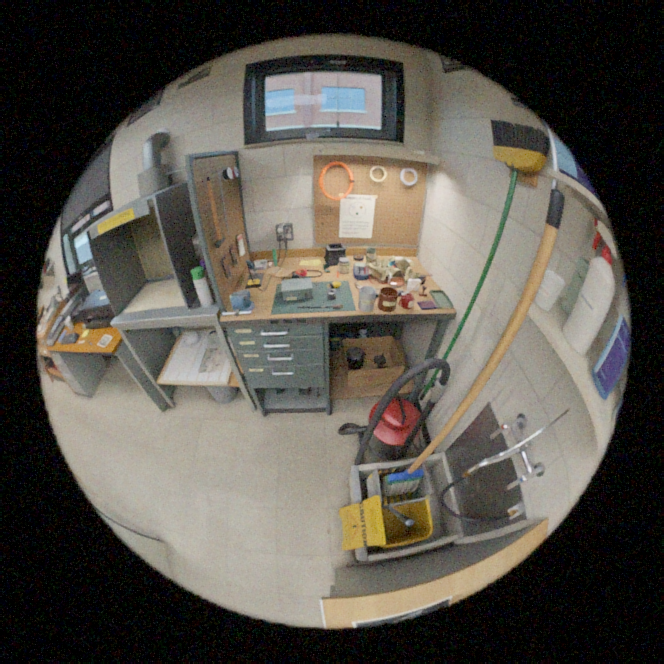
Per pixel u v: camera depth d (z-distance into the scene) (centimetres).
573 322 29.6
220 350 166.7
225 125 91.5
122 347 117.5
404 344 193.8
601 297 21.0
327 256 140.8
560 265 44.9
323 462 139.5
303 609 59.9
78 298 125.6
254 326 107.2
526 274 60.8
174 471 123.8
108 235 90.1
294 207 131.0
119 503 87.6
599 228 17.6
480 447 84.7
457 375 110.7
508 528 50.5
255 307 109.8
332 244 142.3
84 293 123.7
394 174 117.7
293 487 126.3
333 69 83.7
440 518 103.0
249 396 153.9
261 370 127.4
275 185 121.0
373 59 65.7
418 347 163.6
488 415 82.1
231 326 105.3
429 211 127.7
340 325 188.9
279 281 127.7
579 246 35.3
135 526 68.1
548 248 23.1
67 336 111.4
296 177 119.0
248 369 126.5
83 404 145.0
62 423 112.4
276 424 159.6
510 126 38.9
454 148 85.0
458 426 106.7
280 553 93.1
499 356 37.1
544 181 41.0
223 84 69.9
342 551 95.7
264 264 141.9
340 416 165.3
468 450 93.9
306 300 113.3
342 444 149.1
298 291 110.7
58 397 135.5
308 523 109.1
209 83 65.7
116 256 101.7
